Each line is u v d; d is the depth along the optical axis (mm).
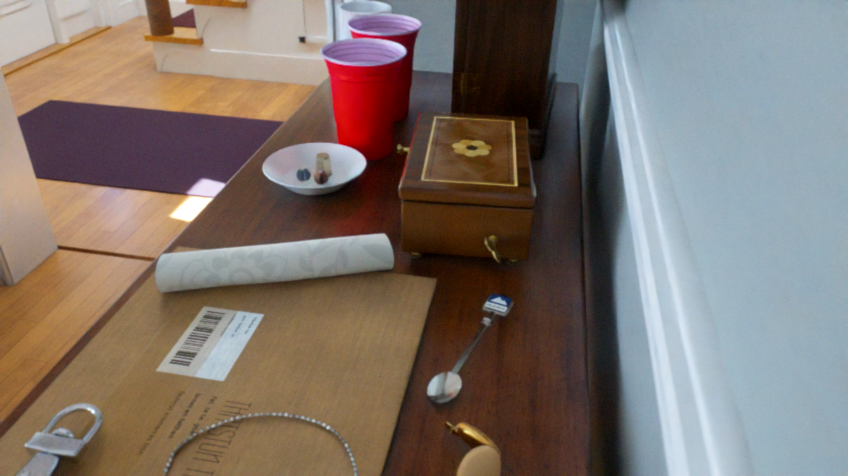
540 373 488
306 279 572
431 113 709
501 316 543
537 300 562
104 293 1815
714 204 305
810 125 209
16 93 3060
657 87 485
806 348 194
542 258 616
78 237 2048
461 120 694
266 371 477
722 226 289
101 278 1872
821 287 189
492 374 486
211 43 3238
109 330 511
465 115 706
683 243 339
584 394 472
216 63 3274
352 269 565
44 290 1820
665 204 374
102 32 3922
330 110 911
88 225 2108
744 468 222
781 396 207
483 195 561
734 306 261
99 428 419
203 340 504
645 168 423
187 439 424
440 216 577
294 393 460
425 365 492
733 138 287
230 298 548
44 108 2900
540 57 735
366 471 406
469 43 745
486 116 705
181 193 2287
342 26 955
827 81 200
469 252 594
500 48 740
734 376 252
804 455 187
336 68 719
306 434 430
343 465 410
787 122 228
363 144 766
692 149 358
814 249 196
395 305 545
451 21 1262
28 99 3001
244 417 438
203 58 3286
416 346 503
